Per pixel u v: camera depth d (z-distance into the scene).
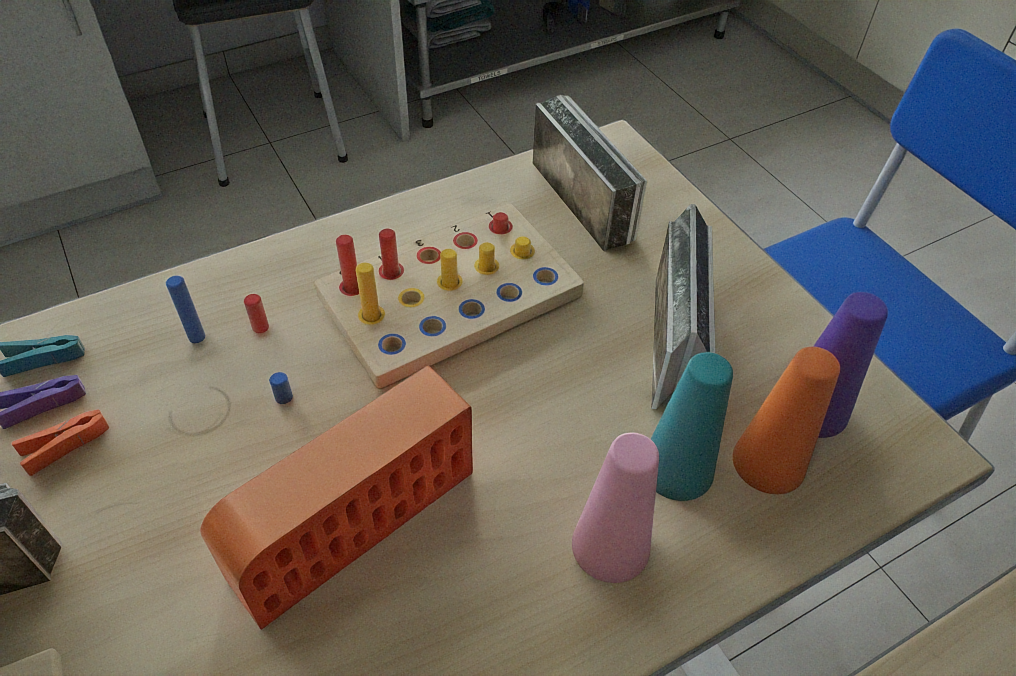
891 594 1.568
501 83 2.634
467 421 0.789
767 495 0.858
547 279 1.036
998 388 1.328
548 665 0.743
